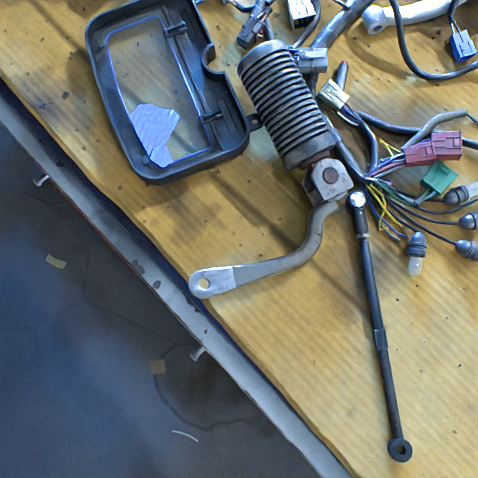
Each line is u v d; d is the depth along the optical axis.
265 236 0.403
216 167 0.418
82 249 1.164
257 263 0.382
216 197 0.412
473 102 0.421
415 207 0.400
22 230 1.181
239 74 0.395
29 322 1.131
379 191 0.397
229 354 0.395
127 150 0.410
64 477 1.052
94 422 1.075
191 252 0.403
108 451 1.060
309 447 0.376
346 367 0.377
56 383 1.097
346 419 0.369
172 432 1.062
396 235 0.398
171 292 0.408
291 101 0.372
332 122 0.423
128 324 1.119
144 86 0.439
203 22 0.427
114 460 1.055
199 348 0.455
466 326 0.380
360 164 0.413
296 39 0.432
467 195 0.390
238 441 1.052
